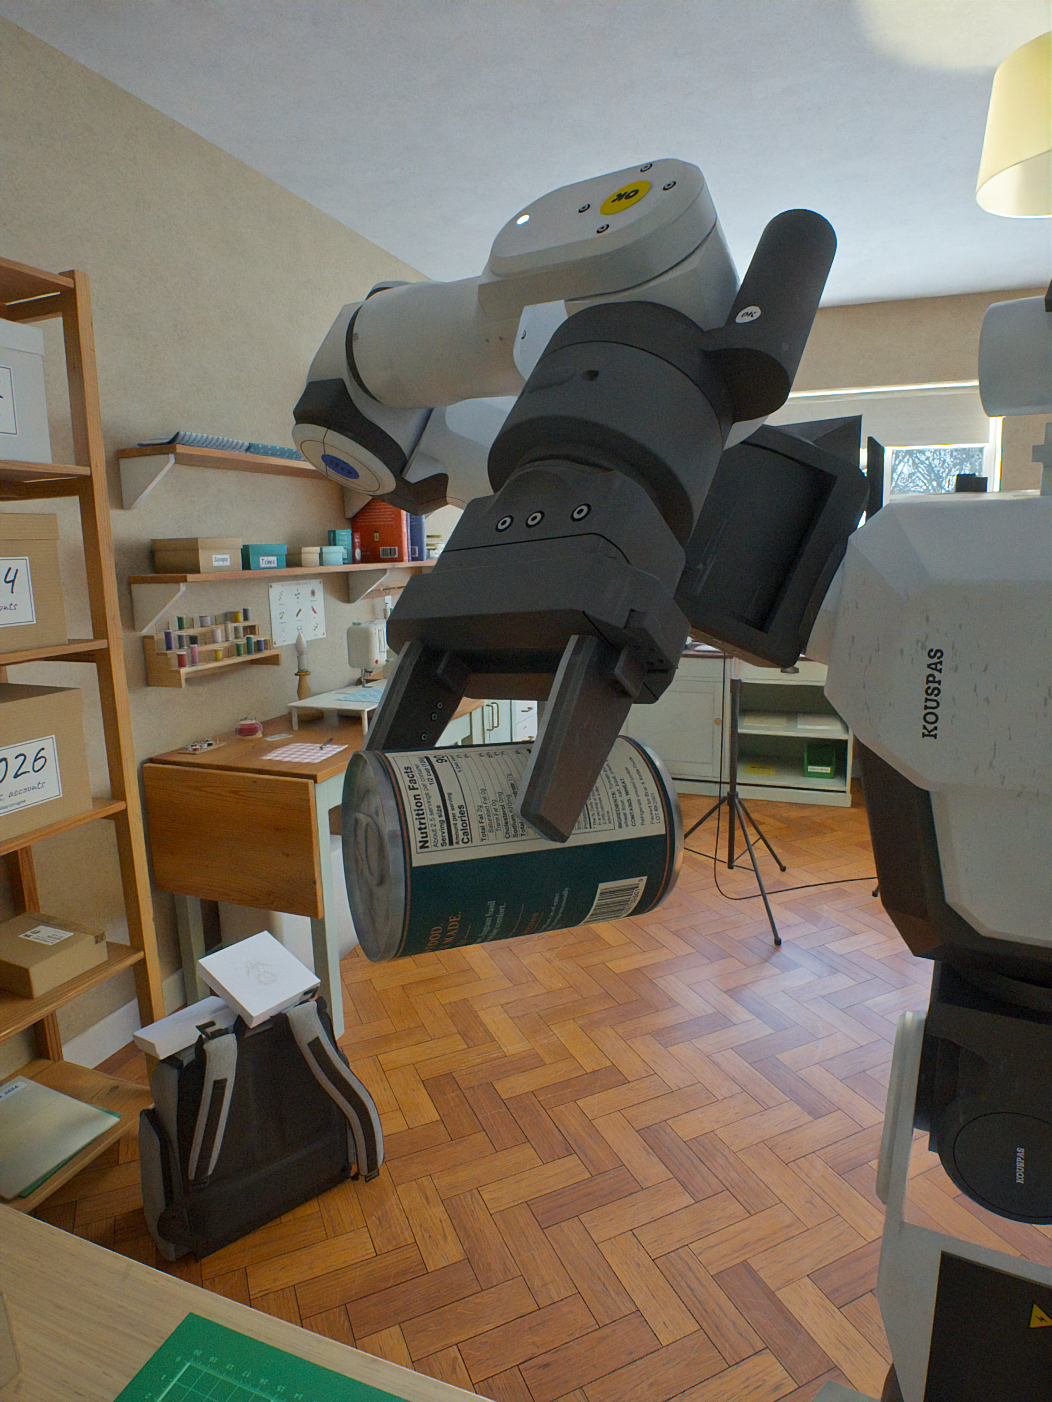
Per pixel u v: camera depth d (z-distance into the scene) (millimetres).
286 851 2012
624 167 2514
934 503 455
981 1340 509
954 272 3532
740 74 1997
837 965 2459
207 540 2109
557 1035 2143
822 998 2282
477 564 295
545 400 298
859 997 2280
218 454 2097
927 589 431
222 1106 1403
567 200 364
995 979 516
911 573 440
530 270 353
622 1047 2084
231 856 2081
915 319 3943
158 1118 1479
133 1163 1694
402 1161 1700
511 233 373
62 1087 1762
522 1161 1695
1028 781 428
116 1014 2084
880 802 511
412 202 2744
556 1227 1521
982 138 2315
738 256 3333
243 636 2503
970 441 4032
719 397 317
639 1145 1733
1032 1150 507
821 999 2277
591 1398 1195
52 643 1474
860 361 4064
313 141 2297
